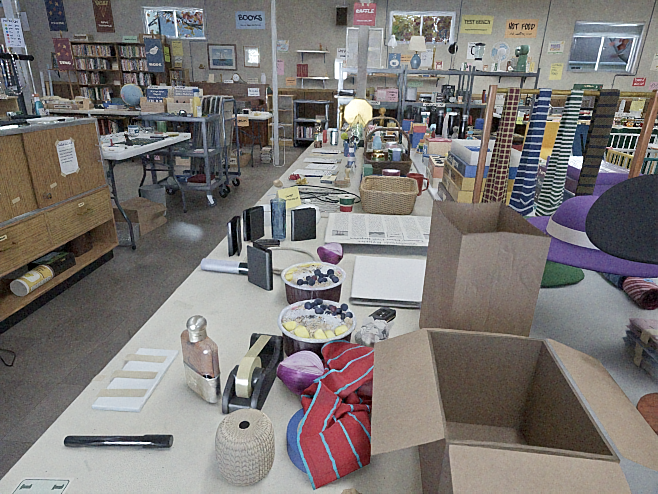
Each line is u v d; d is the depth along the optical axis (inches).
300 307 32.84
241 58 321.25
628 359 31.85
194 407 26.03
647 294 40.13
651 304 39.25
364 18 167.62
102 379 28.18
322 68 319.40
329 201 70.61
